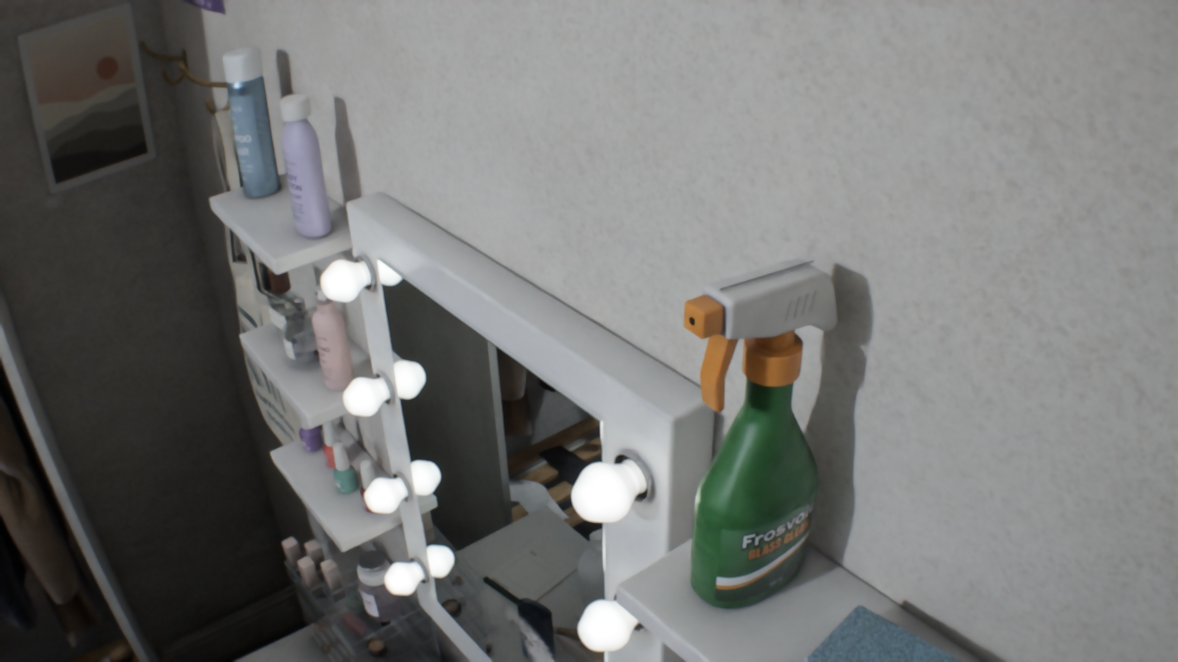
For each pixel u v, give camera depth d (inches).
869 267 19.36
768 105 20.05
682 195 23.49
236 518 85.25
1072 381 15.98
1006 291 16.65
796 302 18.64
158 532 79.82
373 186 39.07
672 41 21.72
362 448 53.37
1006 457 17.86
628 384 25.66
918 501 20.35
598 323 28.67
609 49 23.69
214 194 63.73
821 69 18.47
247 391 76.89
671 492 25.52
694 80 21.63
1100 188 14.23
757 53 19.73
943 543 20.08
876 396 20.43
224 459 81.96
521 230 30.43
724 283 18.25
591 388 26.84
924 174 17.34
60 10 56.98
